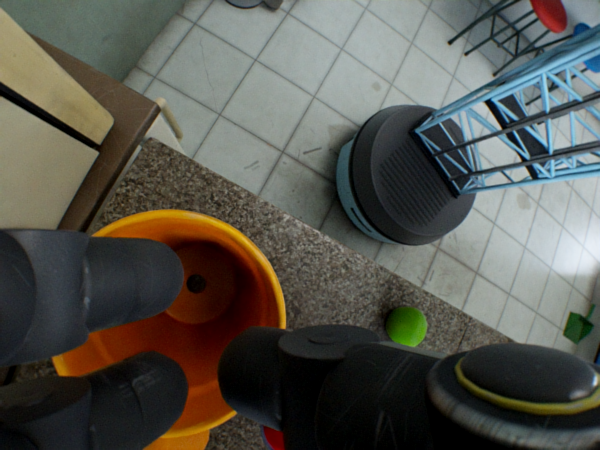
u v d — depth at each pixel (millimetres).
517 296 1533
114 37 866
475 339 365
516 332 1524
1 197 174
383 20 1375
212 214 286
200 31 1140
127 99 295
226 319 260
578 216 1726
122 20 852
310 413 53
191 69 1126
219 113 1149
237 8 1184
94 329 50
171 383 61
